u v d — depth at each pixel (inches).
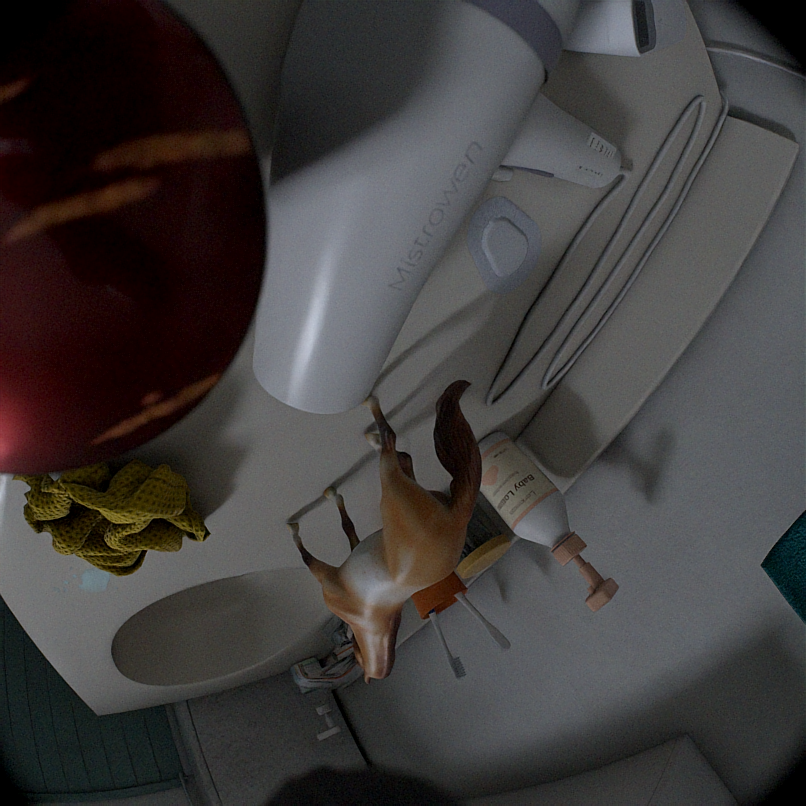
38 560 7.45
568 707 14.10
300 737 25.29
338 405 6.19
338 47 2.61
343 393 6.00
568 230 9.45
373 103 2.91
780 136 7.24
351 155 3.31
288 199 3.93
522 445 16.82
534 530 12.95
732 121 8.69
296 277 4.53
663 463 12.53
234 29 3.41
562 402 15.34
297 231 4.11
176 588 11.60
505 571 17.94
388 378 9.94
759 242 9.40
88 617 10.10
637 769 9.64
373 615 8.46
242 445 8.87
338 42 2.58
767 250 9.19
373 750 25.67
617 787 9.32
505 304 10.29
